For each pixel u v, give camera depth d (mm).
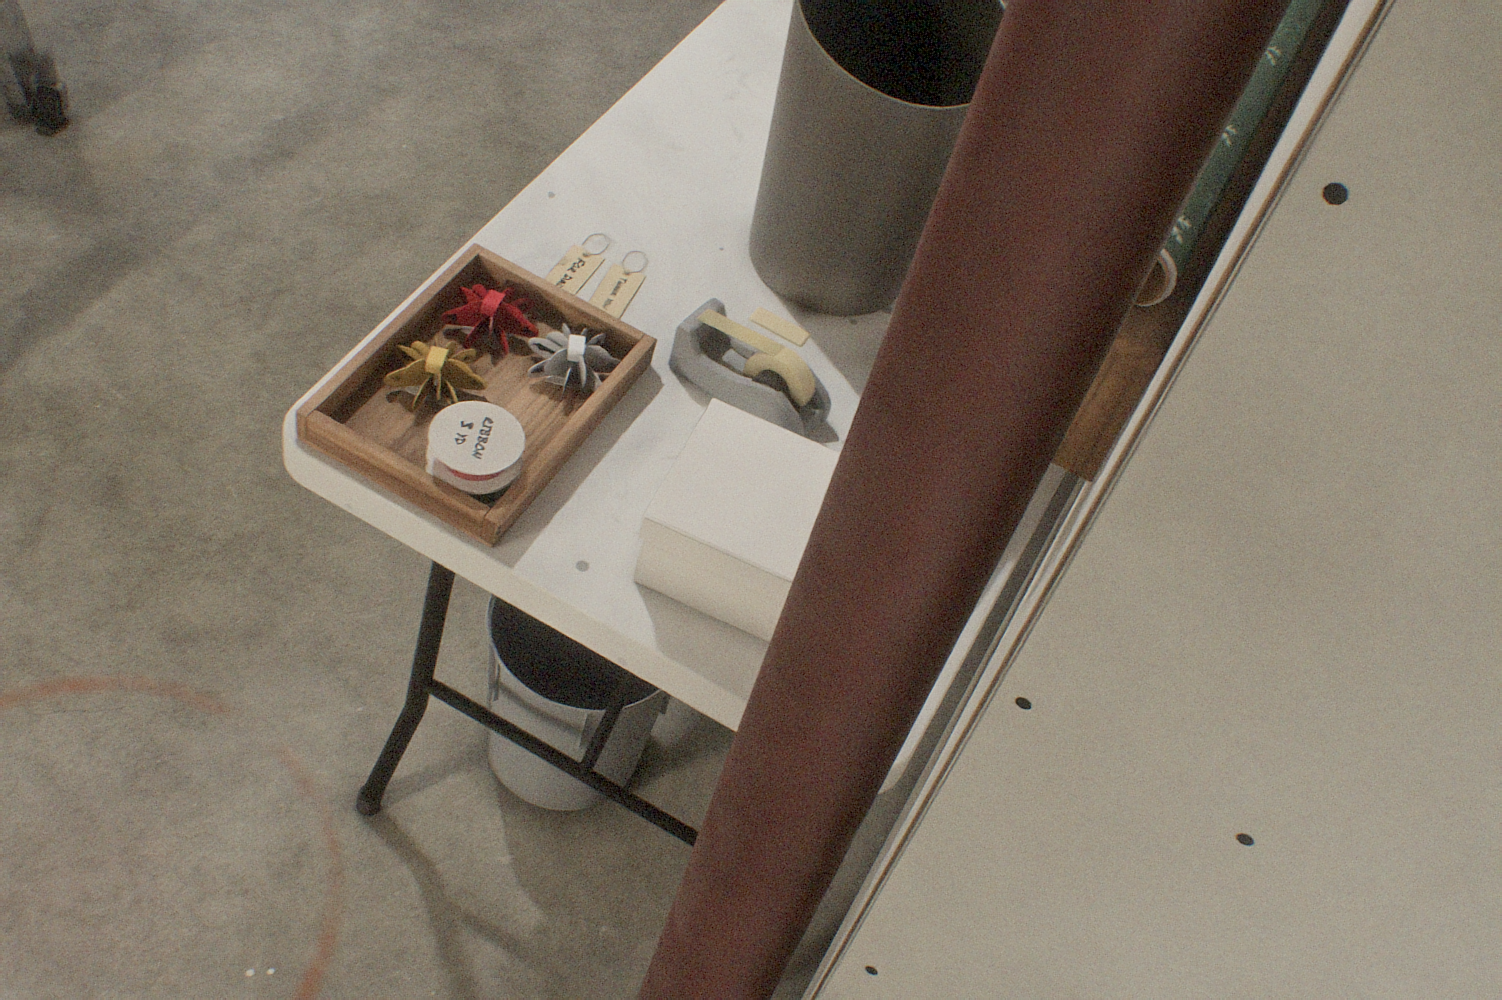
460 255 1605
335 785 2045
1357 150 518
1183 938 818
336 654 2161
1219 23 534
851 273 1600
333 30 2954
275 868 1963
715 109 1829
